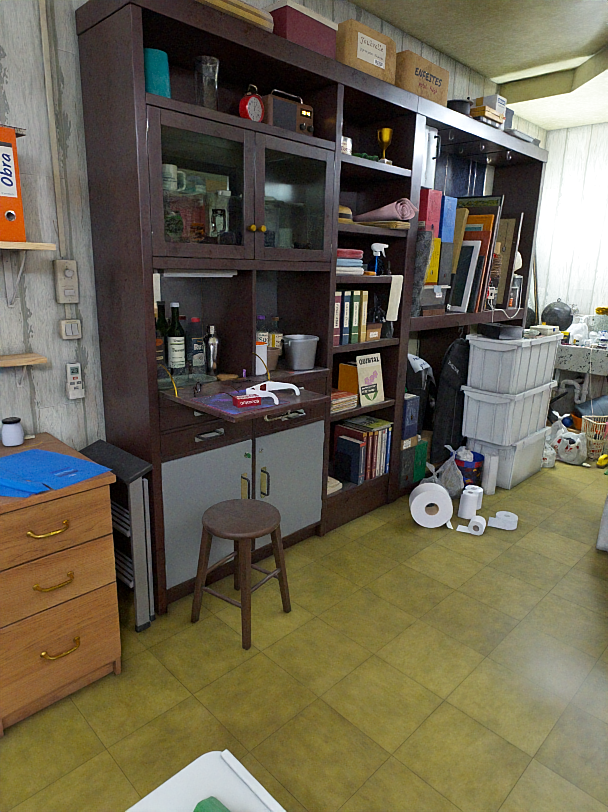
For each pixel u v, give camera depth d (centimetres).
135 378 199.5
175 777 78.0
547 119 428.6
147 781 148.8
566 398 487.5
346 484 301.3
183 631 209.3
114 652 181.7
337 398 276.0
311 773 152.5
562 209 464.6
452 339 362.4
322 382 261.0
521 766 156.6
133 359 198.2
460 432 365.2
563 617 224.5
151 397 195.3
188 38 188.3
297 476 261.7
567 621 222.0
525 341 317.8
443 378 330.9
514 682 188.4
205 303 243.9
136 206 179.4
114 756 155.9
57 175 193.1
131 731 164.3
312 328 263.7
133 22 165.0
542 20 290.1
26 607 156.8
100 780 148.6
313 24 217.7
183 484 213.7
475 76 369.4
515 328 334.3
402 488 336.1
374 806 143.7
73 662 171.3
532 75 372.4
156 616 217.6
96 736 162.3
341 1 271.9
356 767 154.7
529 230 397.3
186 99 221.2
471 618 222.1
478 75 371.8
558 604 233.2
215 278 235.6
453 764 156.6
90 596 171.0
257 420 235.4
